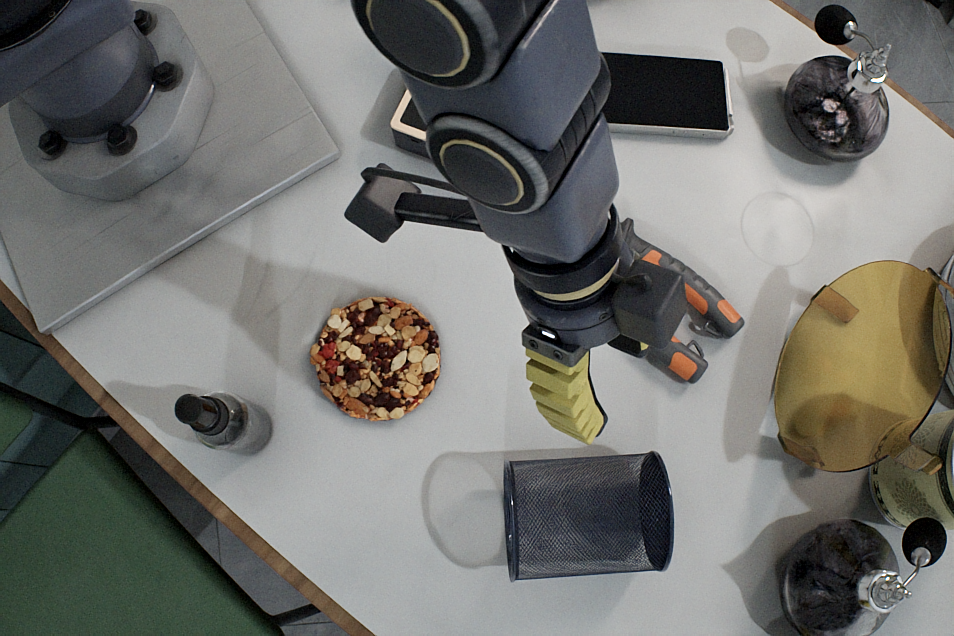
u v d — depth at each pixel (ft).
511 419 1.780
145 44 1.778
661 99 1.934
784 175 1.920
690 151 1.945
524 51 0.628
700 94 1.936
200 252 1.913
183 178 1.918
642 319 0.930
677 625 1.641
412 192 1.118
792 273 1.850
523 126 0.685
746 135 1.953
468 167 0.749
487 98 0.673
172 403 1.813
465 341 1.832
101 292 1.848
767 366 1.791
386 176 1.048
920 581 1.631
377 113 1.999
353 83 2.025
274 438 1.784
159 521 3.121
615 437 1.761
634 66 1.962
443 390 1.803
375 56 2.046
